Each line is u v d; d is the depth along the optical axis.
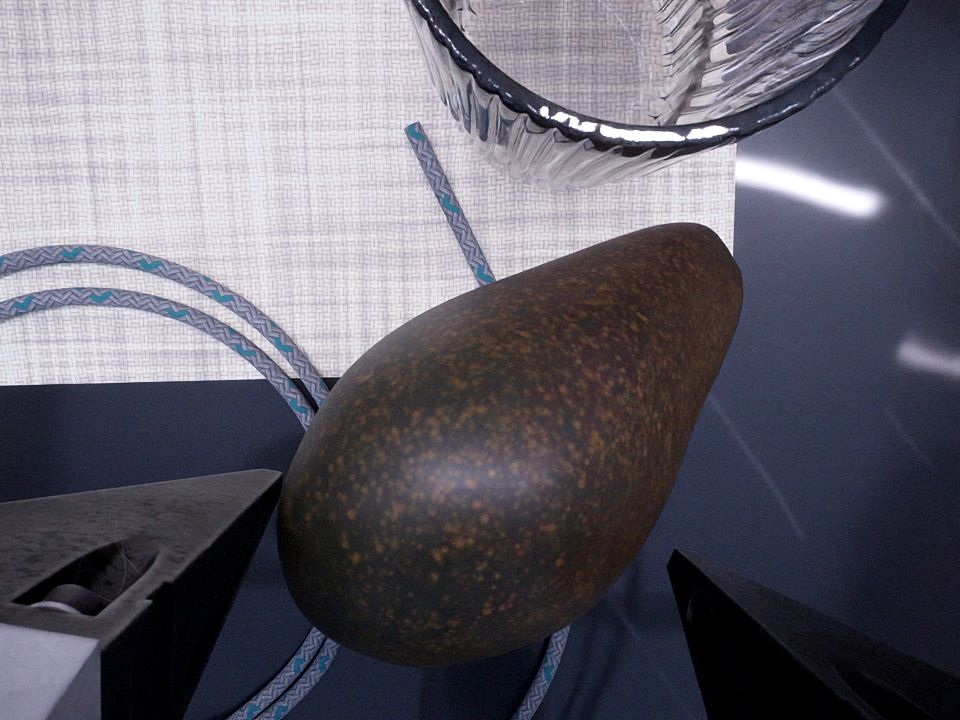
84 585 0.067
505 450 0.087
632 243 0.128
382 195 0.188
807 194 0.192
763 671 0.089
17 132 0.183
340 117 0.184
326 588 0.092
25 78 0.181
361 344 0.193
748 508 0.205
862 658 0.087
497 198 0.188
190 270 0.186
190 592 0.074
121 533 0.076
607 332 0.102
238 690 0.210
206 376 0.194
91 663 0.051
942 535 0.207
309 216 0.188
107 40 0.180
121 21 0.180
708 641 0.106
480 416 0.088
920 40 0.187
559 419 0.090
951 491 0.205
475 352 0.095
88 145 0.184
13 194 0.185
